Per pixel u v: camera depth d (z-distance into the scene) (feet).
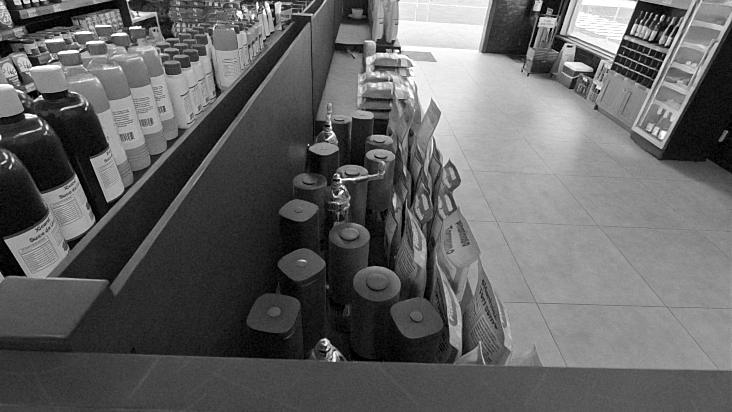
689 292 8.236
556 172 12.612
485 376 0.655
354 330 1.759
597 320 7.451
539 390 0.639
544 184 11.887
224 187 1.431
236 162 1.565
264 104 2.001
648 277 8.569
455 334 1.553
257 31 5.440
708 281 8.563
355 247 1.847
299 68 3.153
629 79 15.944
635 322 7.458
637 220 10.486
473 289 7.971
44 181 1.659
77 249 0.891
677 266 8.943
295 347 1.408
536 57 22.176
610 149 14.455
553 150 14.073
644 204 11.220
